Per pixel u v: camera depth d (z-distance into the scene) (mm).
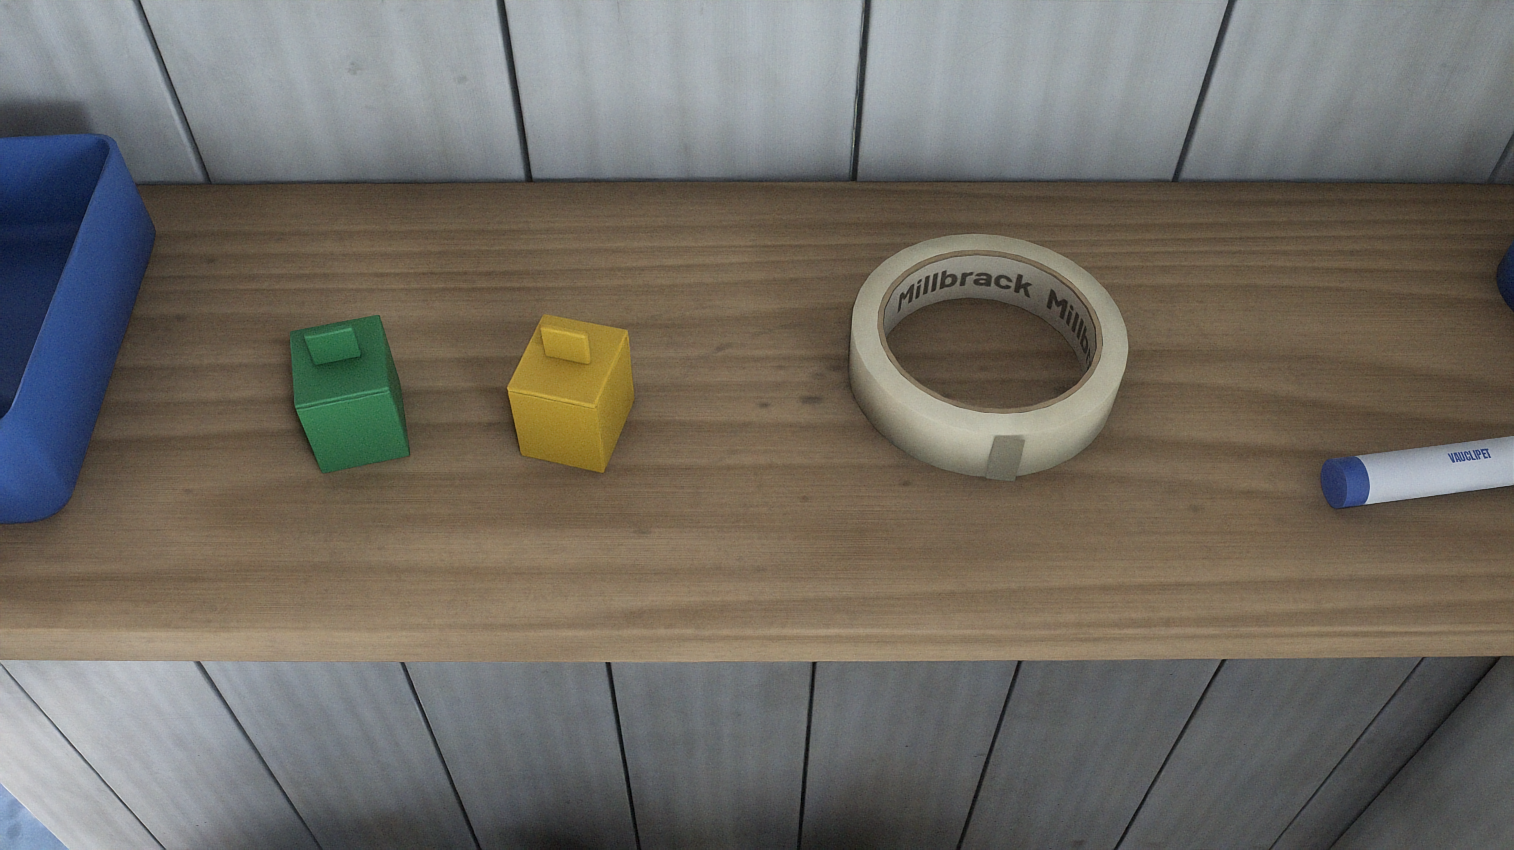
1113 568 436
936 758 998
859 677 899
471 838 1119
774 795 1052
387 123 539
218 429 474
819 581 433
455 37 507
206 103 530
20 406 416
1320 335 503
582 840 1122
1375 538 444
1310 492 456
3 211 525
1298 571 436
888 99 530
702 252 531
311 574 435
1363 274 524
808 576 435
